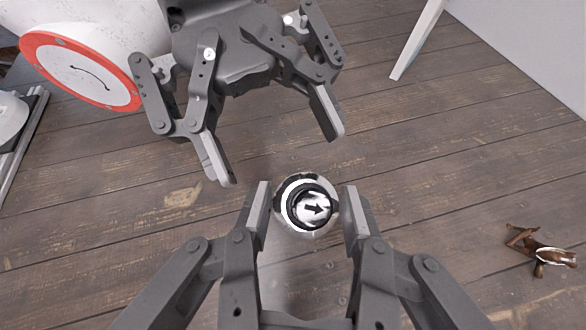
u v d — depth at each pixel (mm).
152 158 338
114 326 60
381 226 274
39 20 137
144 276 255
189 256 79
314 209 83
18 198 312
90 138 363
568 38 340
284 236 272
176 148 346
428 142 335
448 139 336
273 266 255
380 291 64
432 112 365
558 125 342
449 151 325
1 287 254
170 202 300
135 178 321
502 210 278
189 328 228
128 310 64
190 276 75
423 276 72
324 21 137
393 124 355
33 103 375
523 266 246
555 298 230
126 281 253
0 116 324
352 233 94
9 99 343
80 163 338
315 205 82
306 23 139
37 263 266
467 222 272
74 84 175
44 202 307
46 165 339
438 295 67
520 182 296
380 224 275
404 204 287
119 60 159
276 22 135
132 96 183
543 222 269
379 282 70
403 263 81
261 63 130
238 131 359
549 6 352
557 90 367
